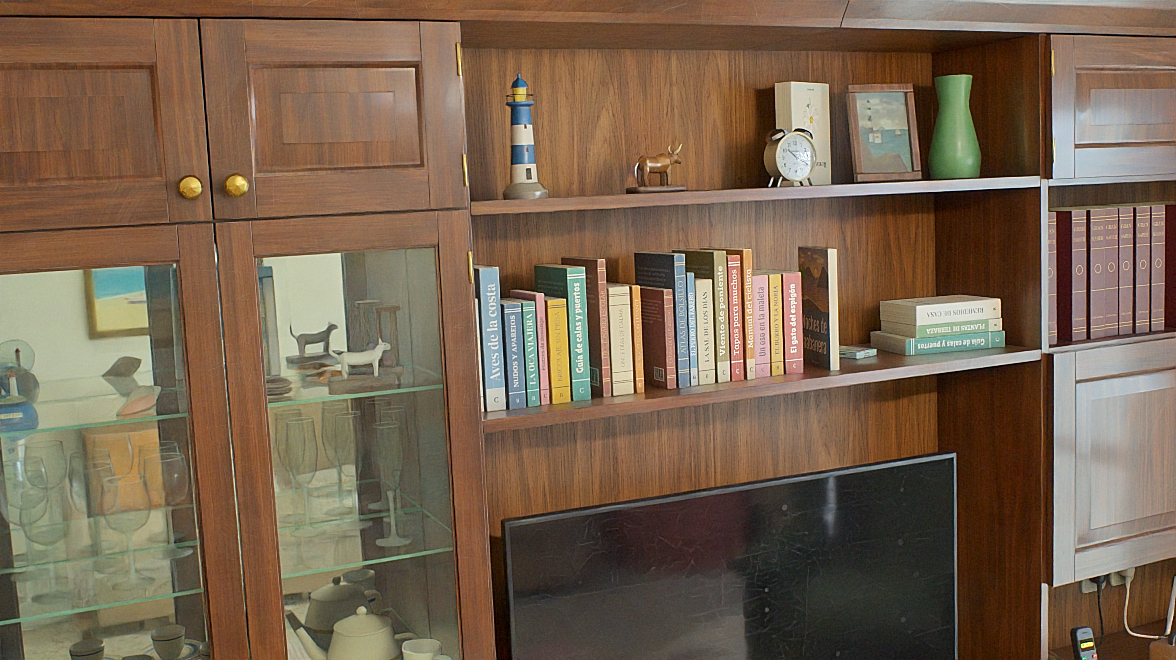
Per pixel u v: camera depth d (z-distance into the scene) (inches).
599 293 81.49
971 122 96.40
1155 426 100.22
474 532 75.35
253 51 67.35
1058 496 96.11
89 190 64.39
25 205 63.13
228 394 68.60
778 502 88.81
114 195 64.94
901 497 93.13
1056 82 92.36
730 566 87.70
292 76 68.61
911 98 95.70
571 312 80.46
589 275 82.62
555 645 82.83
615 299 81.95
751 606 88.70
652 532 84.98
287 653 71.18
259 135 68.18
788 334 88.16
